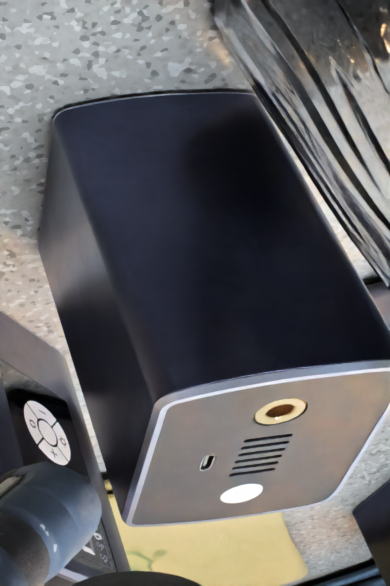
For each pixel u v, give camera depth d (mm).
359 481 633
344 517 673
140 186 313
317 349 276
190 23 325
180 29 326
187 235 300
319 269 297
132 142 326
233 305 284
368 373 277
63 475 185
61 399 420
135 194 311
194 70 341
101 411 324
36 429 382
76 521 180
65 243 344
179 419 273
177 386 267
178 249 297
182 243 298
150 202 309
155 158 321
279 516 603
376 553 642
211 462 297
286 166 328
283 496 327
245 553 642
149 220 304
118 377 299
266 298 286
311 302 288
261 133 337
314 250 302
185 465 295
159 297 285
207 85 348
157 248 297
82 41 321
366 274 458
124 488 308
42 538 171
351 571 758
